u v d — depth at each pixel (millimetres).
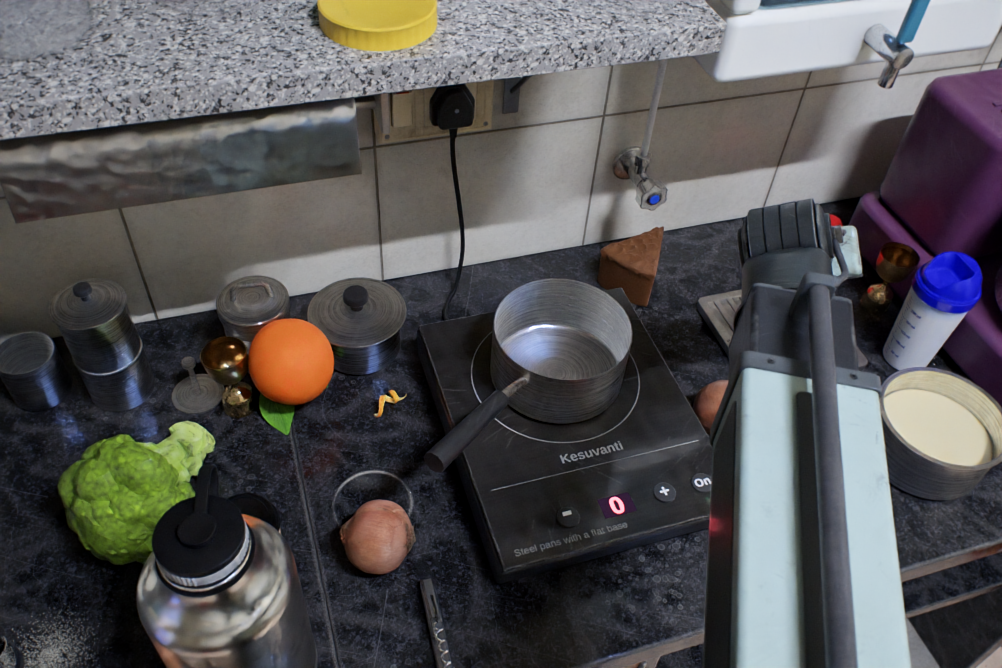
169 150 739
